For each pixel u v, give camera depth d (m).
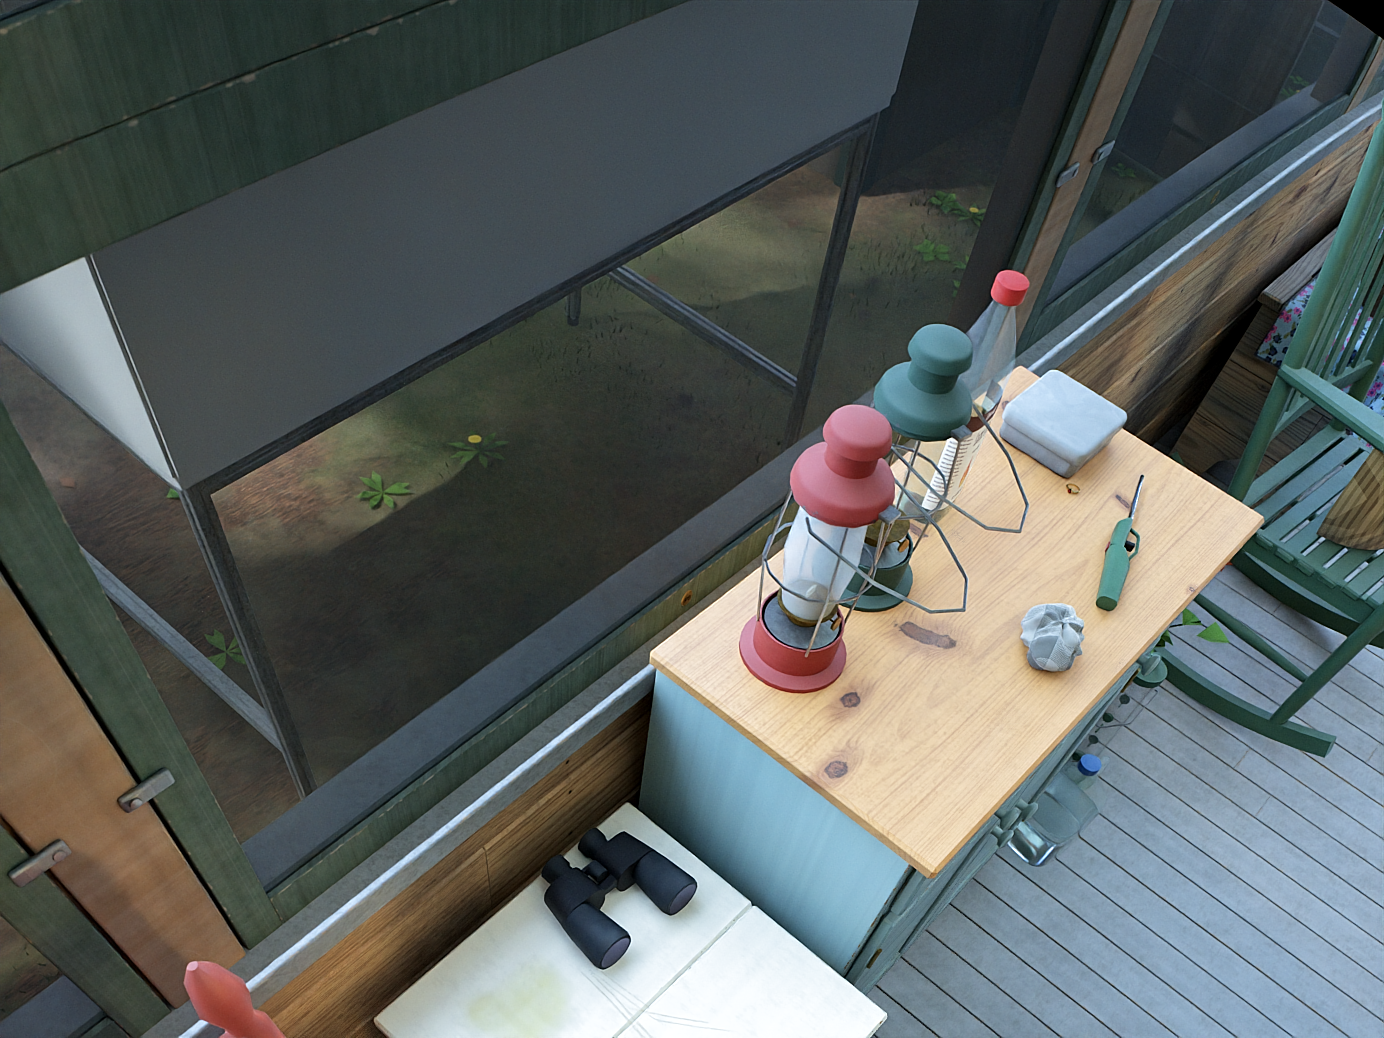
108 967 0.838
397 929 1.191
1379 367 2.081
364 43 0.502
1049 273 1.380
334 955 1.114
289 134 0.505
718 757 1.198
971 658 1.158
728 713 1.095
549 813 1.302
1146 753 2.262
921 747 1.096
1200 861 2.150
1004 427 1.311
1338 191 2.369
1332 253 1.647
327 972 1.128
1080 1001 1.979
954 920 2.029
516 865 1.333
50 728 0.634
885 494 0.913
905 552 1.150
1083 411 1.298
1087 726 1.615
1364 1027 2.018
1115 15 1.040
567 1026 1.204
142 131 0.455
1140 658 1.337
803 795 1.132
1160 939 2.058
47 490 0.534
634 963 1.247
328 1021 1.213
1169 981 2.018
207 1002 0.666
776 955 1.270
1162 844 2.159
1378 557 1.998
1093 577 1.234
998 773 1.092
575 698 1.155
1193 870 2.139
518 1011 1.206
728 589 1.249
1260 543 2.026
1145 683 1.901
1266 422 1.876
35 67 0.406
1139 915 2.078
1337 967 2.072
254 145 0.496
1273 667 2.414
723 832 1.308
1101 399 1.312
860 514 0.909
